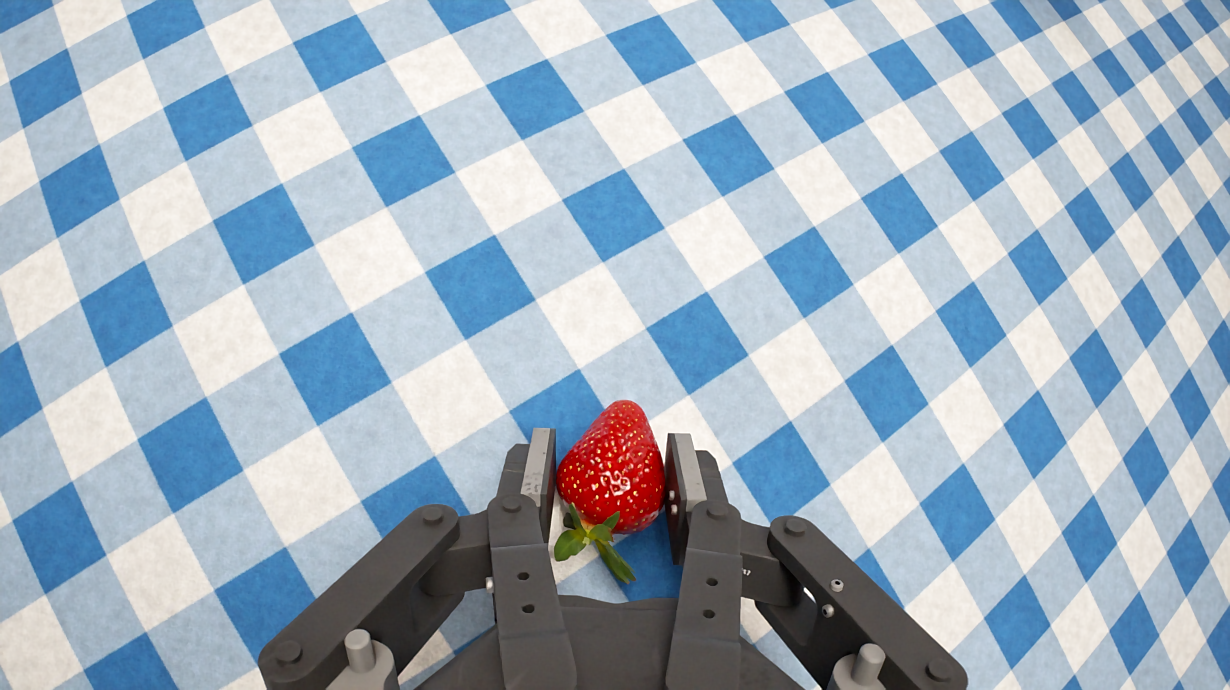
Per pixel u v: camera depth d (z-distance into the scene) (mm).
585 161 237
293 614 187
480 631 197
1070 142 291
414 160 225
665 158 243
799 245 245
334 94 226
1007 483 241
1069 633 232
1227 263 301
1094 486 249
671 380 225
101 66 212
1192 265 293
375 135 225
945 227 261
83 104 208
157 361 195
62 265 195
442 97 233
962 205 265
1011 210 271
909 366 243
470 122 232
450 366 212
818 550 140
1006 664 224
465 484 205
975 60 289
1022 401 250
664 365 225
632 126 243
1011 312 258
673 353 227
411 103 230
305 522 194
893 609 122
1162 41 336
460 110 233
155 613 179
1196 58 342
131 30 217
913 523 229
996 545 234
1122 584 242
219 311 203
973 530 233
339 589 124
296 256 211
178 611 181
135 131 209
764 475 223
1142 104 314
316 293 210
